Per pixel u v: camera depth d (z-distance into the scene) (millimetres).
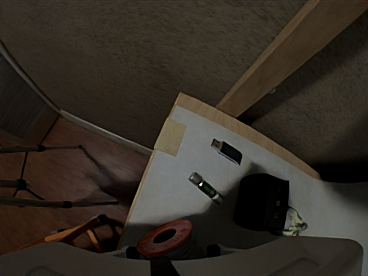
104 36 150
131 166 813
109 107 398
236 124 205
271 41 99
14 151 212
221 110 205
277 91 155
